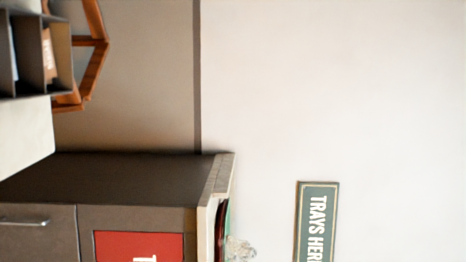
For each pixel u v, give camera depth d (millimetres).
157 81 1749
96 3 1474
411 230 1856
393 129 1750
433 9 1628
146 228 1260
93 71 1468
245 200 1859
